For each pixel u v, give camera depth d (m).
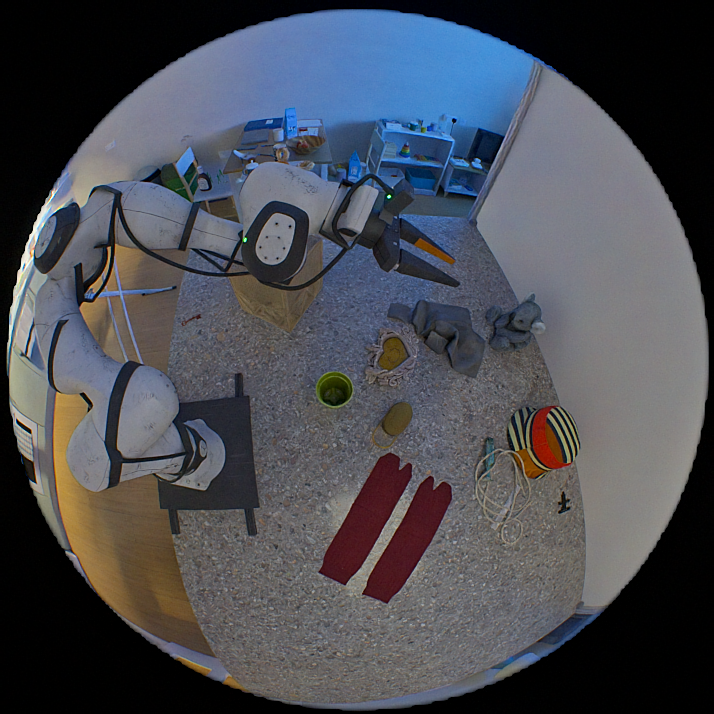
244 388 0.714
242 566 0.518
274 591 0.501
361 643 0.450
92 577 0.702
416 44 1.135
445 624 0.484
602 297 0.575
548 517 0.631
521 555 0.579
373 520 0.607
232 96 1.458
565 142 0.494
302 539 0.571
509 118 1.877
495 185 0.924
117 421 0.262
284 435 0.676
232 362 0.741
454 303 0.916
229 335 0.774
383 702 0.424
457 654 0.424
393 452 0.688
